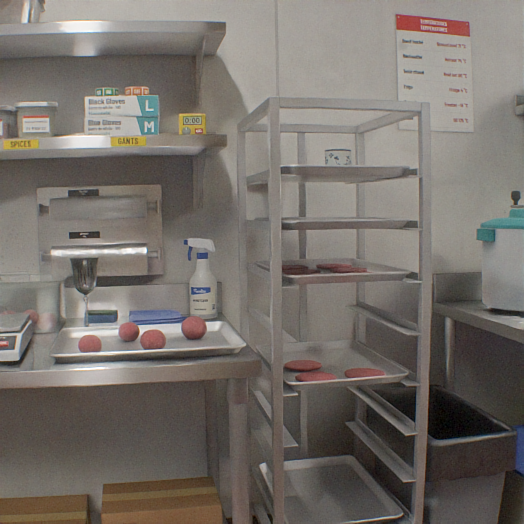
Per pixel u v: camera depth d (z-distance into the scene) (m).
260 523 1.891
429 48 2.155
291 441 1.567
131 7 1.955
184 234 2.057
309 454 2.209
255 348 1.951
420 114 1.527
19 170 1.936
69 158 1.964
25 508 1.737
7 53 1.826
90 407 2.047
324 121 2.112
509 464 1.657
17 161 1.933
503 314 1.928
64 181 1.968
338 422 2.219
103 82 1.962
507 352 2.328
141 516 1.630
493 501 1.689
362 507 1.735
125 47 1.861
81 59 1.941
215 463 2.072
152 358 1.434
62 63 1.930
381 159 2.162
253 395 1.933
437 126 2.186
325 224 1.528
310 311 2.162
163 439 2.104
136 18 1.962
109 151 1.818
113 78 1.967
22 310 1.954
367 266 1.864
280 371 1.511
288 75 2.074
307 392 2.186
